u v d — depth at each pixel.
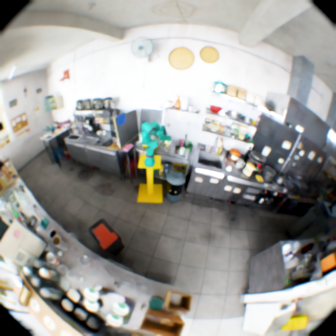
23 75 1.108
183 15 0.859
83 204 1.943
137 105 2.293
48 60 1.383
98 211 1.905
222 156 2.285
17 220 0.330
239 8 0.408
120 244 1.315
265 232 1.759
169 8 0.697
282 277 0.542
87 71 1.956
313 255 0.521
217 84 1.514
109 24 0.952
